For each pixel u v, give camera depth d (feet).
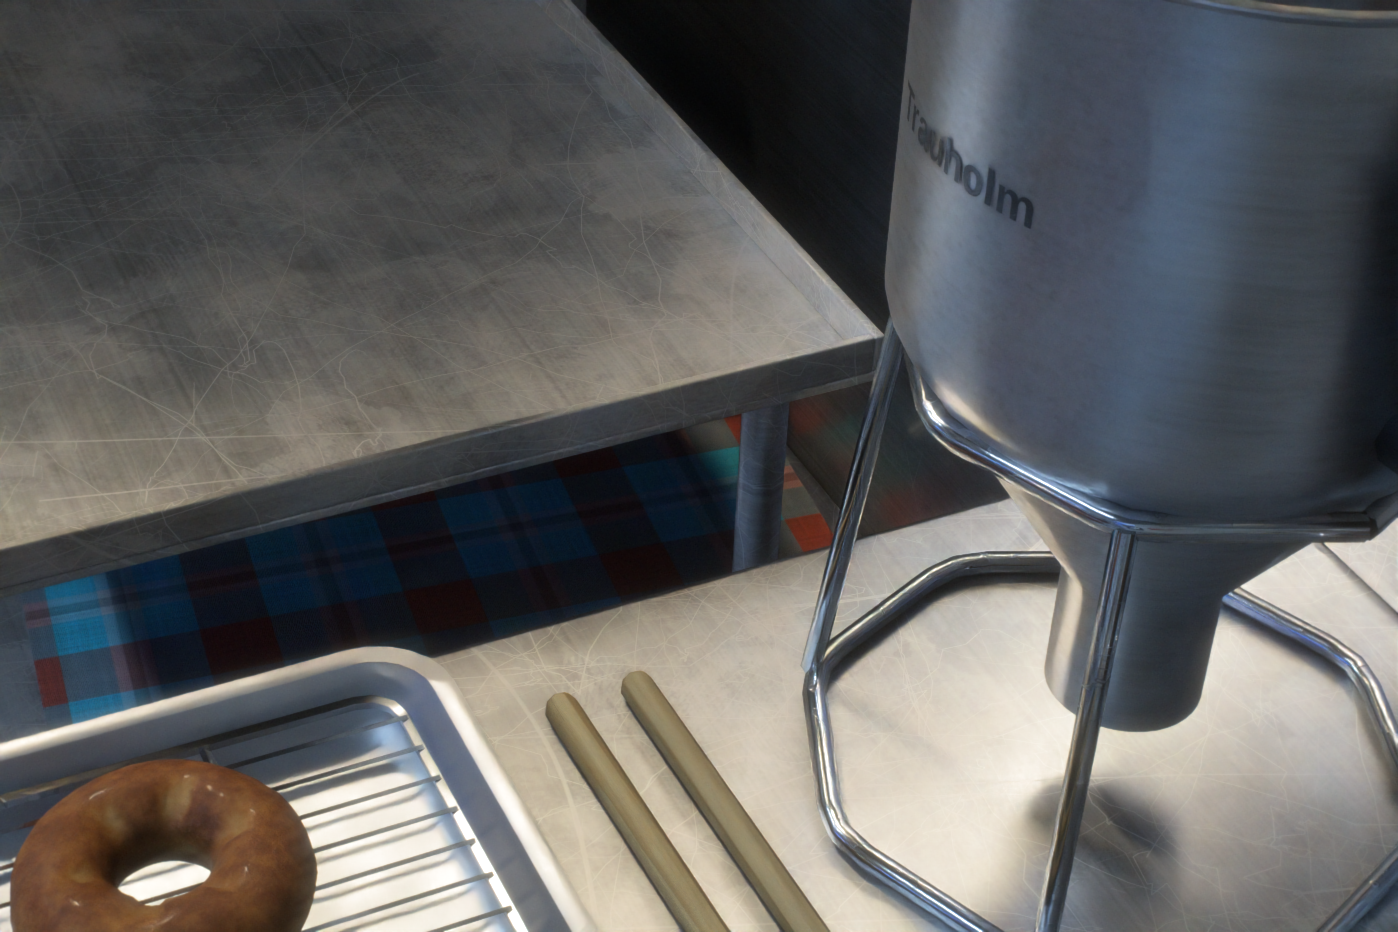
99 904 2.065
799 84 3.877
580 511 4.048
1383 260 1.817
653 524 4.028
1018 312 1.930
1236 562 2.118
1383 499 2.027
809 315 2.924
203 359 2.803
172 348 2.819
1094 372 1.912
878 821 2.410
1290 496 1.949
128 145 3.187
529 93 3.341
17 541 2.450
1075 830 2.151
